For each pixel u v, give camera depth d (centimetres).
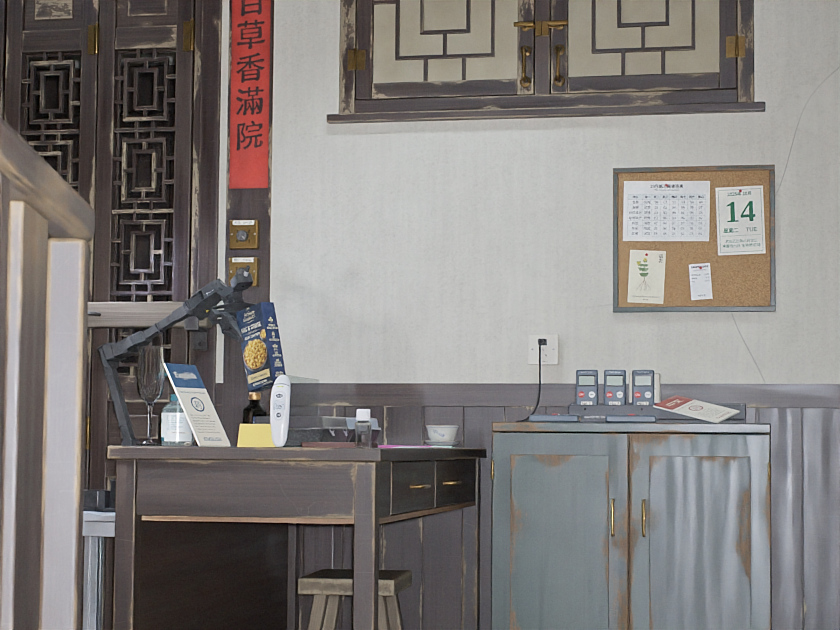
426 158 519.6
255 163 529.2
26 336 145.3
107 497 473.3
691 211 502.1
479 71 521.3
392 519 391.8
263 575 486.0
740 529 456.6
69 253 169.3
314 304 523.1
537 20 516.7
